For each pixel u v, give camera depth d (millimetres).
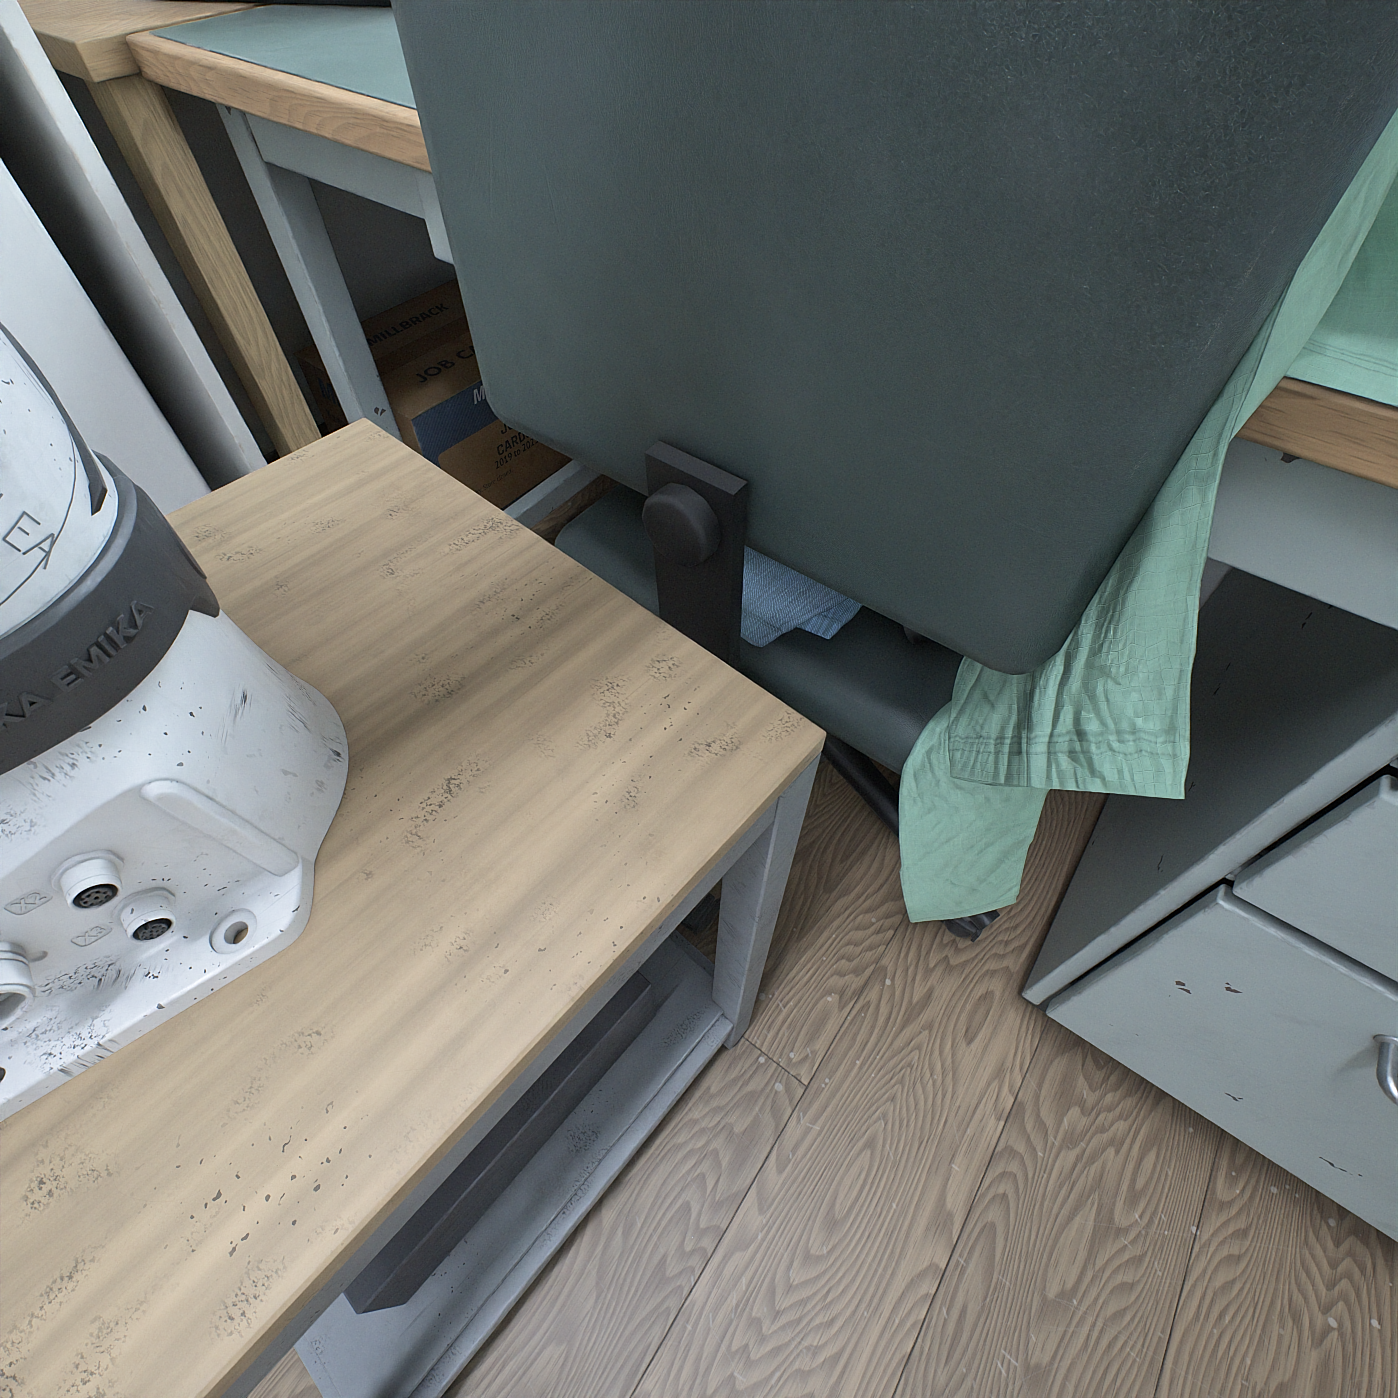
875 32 217
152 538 227
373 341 1225
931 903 631
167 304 656
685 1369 651
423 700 350
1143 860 628
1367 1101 534
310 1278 220
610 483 1410
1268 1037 554
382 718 344
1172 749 279
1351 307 288
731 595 415
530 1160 620
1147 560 285
